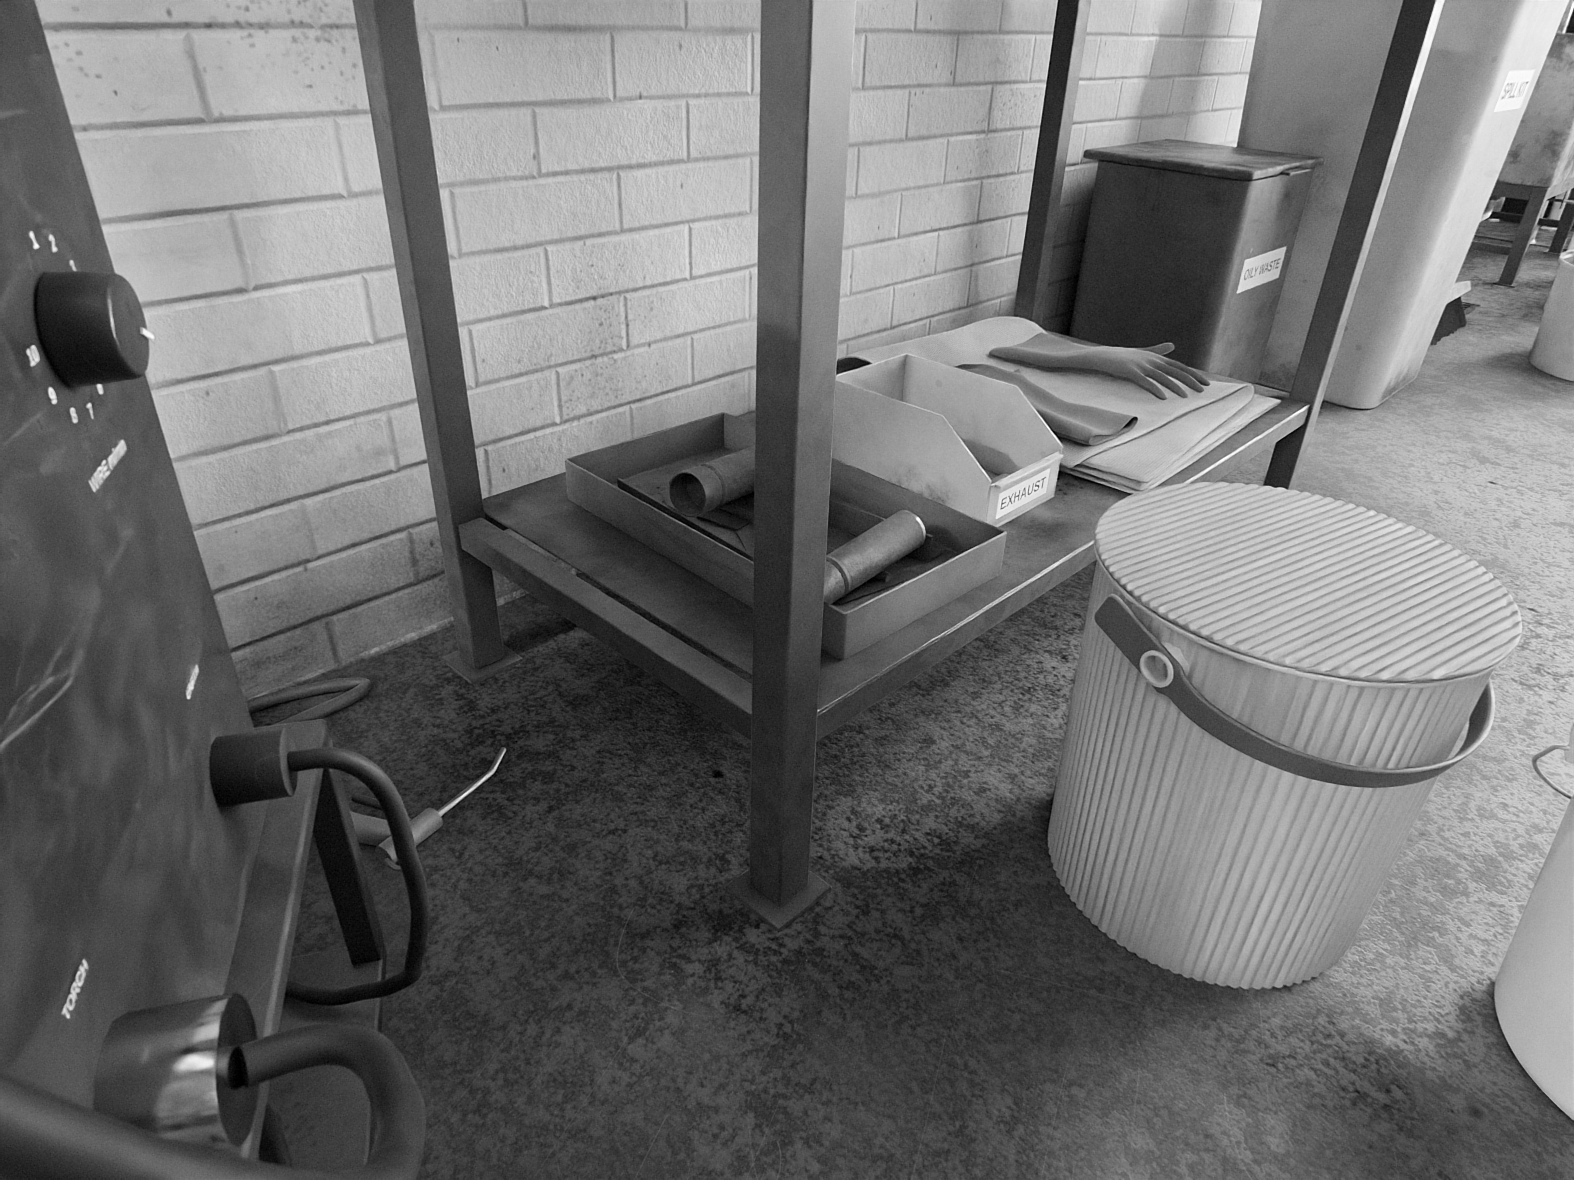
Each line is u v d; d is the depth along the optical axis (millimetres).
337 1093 591
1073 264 2084
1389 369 2074
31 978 271
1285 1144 725
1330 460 1865
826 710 834
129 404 392
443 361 1013
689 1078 757
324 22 925
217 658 465
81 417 347
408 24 868
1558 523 1659
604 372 1314
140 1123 299
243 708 496
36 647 297
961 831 995
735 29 1258
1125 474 1220
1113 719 808
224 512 1028
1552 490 1778
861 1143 718
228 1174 195
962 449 1085
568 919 885
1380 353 2043
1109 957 867
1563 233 3658
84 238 366
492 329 1172
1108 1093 757
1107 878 865
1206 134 2300
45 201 337
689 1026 796
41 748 292
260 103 913
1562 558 1549
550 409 1274
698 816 1002
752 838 882
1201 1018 816
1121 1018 814
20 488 298
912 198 1631
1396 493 1744
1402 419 2073
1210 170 1730
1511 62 1787
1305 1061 784
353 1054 333
